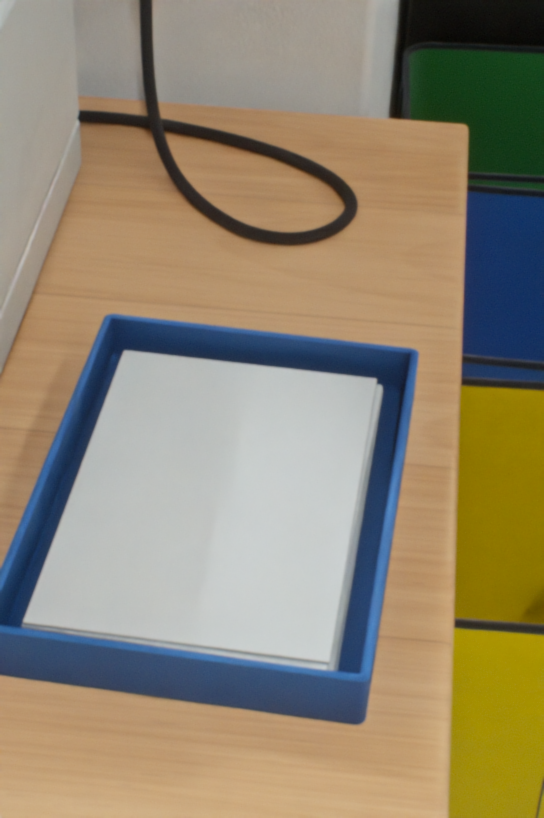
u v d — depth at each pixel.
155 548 0.573
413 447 0.638
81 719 0.529
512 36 1.767
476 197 1.522
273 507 0.591
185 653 0.523
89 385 0.638
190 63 0.848
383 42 1.061
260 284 0.721
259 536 0.579
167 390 0.642
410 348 0.650
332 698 0.523
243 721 0.530
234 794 0.508
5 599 0.551
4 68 0.620
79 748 0.520
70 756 0.518
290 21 0.828
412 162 0.805
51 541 0.588
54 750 0.519
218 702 0.533
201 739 0.524
